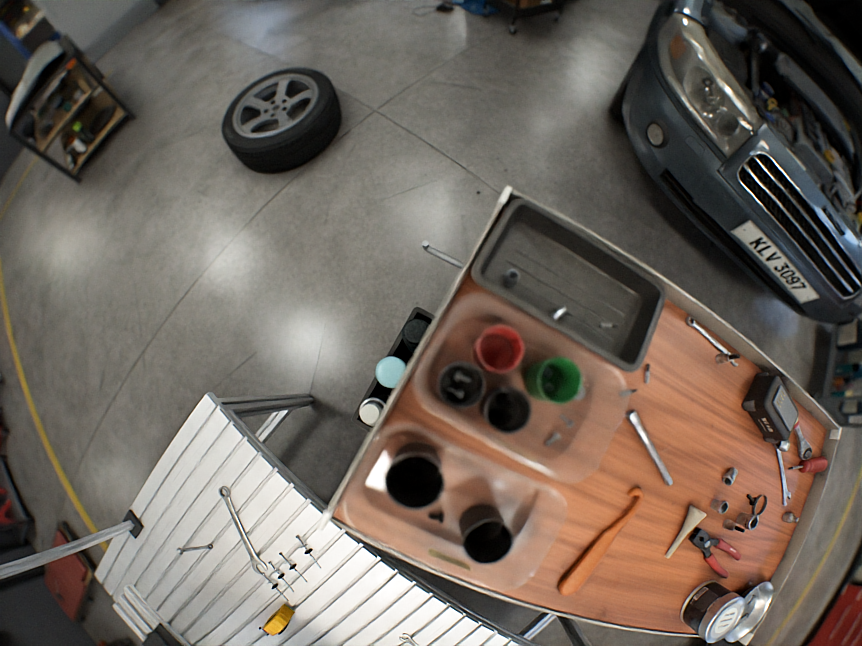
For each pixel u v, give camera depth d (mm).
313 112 1350
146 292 1418
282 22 1827
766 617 1012
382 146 1562
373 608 562
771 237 843
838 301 772
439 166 1539
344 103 1624
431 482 414
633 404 442
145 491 595
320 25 1798
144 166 1576
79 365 1335
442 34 1758
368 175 1528
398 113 1606
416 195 1508
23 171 1676
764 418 398
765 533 386
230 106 1377
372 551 602
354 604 563
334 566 581
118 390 1319
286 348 1373
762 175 756
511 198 473
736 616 286
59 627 740
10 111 771
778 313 1421
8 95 1164
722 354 440
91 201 1543
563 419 430
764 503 398
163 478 604
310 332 1386
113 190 1551
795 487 401
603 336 458
